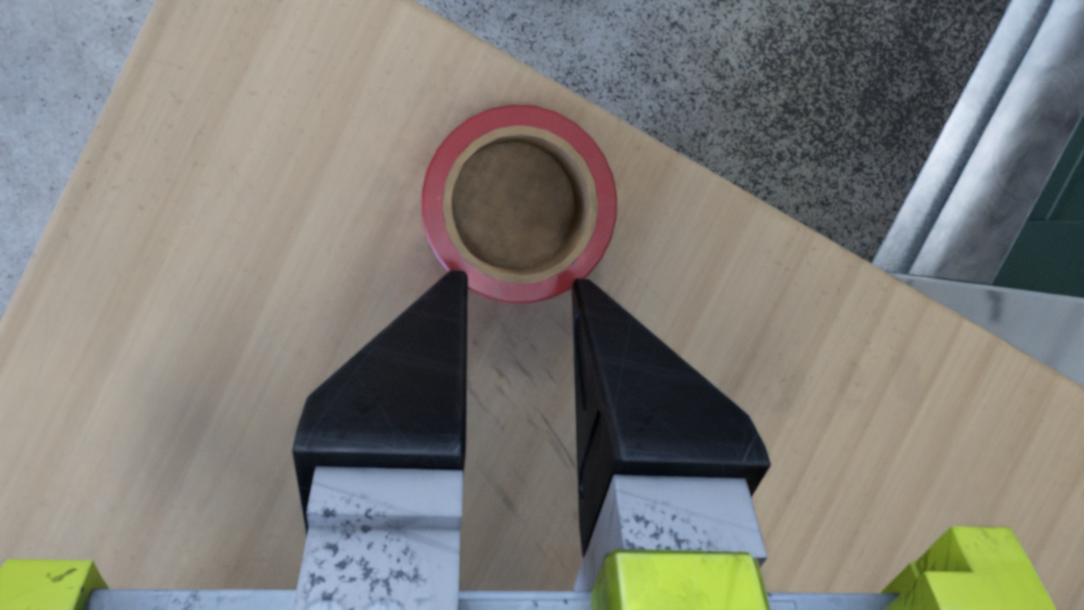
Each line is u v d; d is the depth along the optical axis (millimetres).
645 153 202
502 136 176
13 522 188
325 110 187
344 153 190
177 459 192
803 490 223
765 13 1017
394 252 195
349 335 195
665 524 115
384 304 196
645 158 202
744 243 210
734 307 212
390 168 192
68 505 189
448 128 193
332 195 190
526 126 177
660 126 1013
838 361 220
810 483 223
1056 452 236
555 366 206
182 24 180
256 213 188
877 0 1041
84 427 188
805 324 216
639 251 205
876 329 220
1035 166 944
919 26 1056
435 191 175
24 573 111
